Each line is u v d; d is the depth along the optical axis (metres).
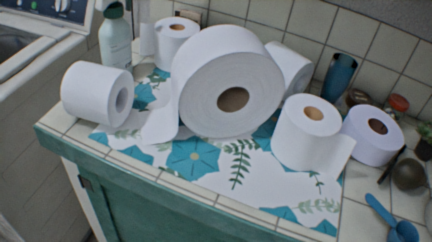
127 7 0.610
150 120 0.600
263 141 0.600
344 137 0.498
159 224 0.659
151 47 0.762
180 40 0.669
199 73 0.465
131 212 0.679
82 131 0.562
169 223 0.634
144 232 0.733
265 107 0.559
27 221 0.786
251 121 0.579
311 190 0.525
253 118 0.574
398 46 0.640
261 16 0.739
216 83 0.489
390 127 0.599
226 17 0.778
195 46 0.495
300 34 0.730
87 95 0.506
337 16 0.661
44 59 0.690
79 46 0.782
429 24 0.582
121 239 0.855
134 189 0.539
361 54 0.696
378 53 0.674
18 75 0.634
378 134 0.576
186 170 0.527
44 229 0.882
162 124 0.592
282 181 0.533
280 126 0.541
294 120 0.505
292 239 0.453
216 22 0.799
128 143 0.554
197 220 0.522
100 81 0.507
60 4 0.774
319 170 0.555
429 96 0.680
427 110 0.706
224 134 0.587
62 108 0.601
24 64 0.659
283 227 0.468
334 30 0.686
